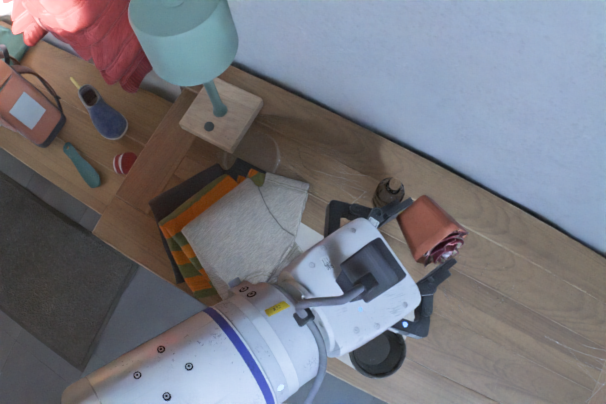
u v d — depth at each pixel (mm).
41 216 1503
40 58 1154
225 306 340
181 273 632
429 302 422
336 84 668
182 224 634
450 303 637
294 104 713
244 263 627
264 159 691
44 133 1030
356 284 308
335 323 364
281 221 651
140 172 686
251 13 594
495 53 431
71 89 1125
